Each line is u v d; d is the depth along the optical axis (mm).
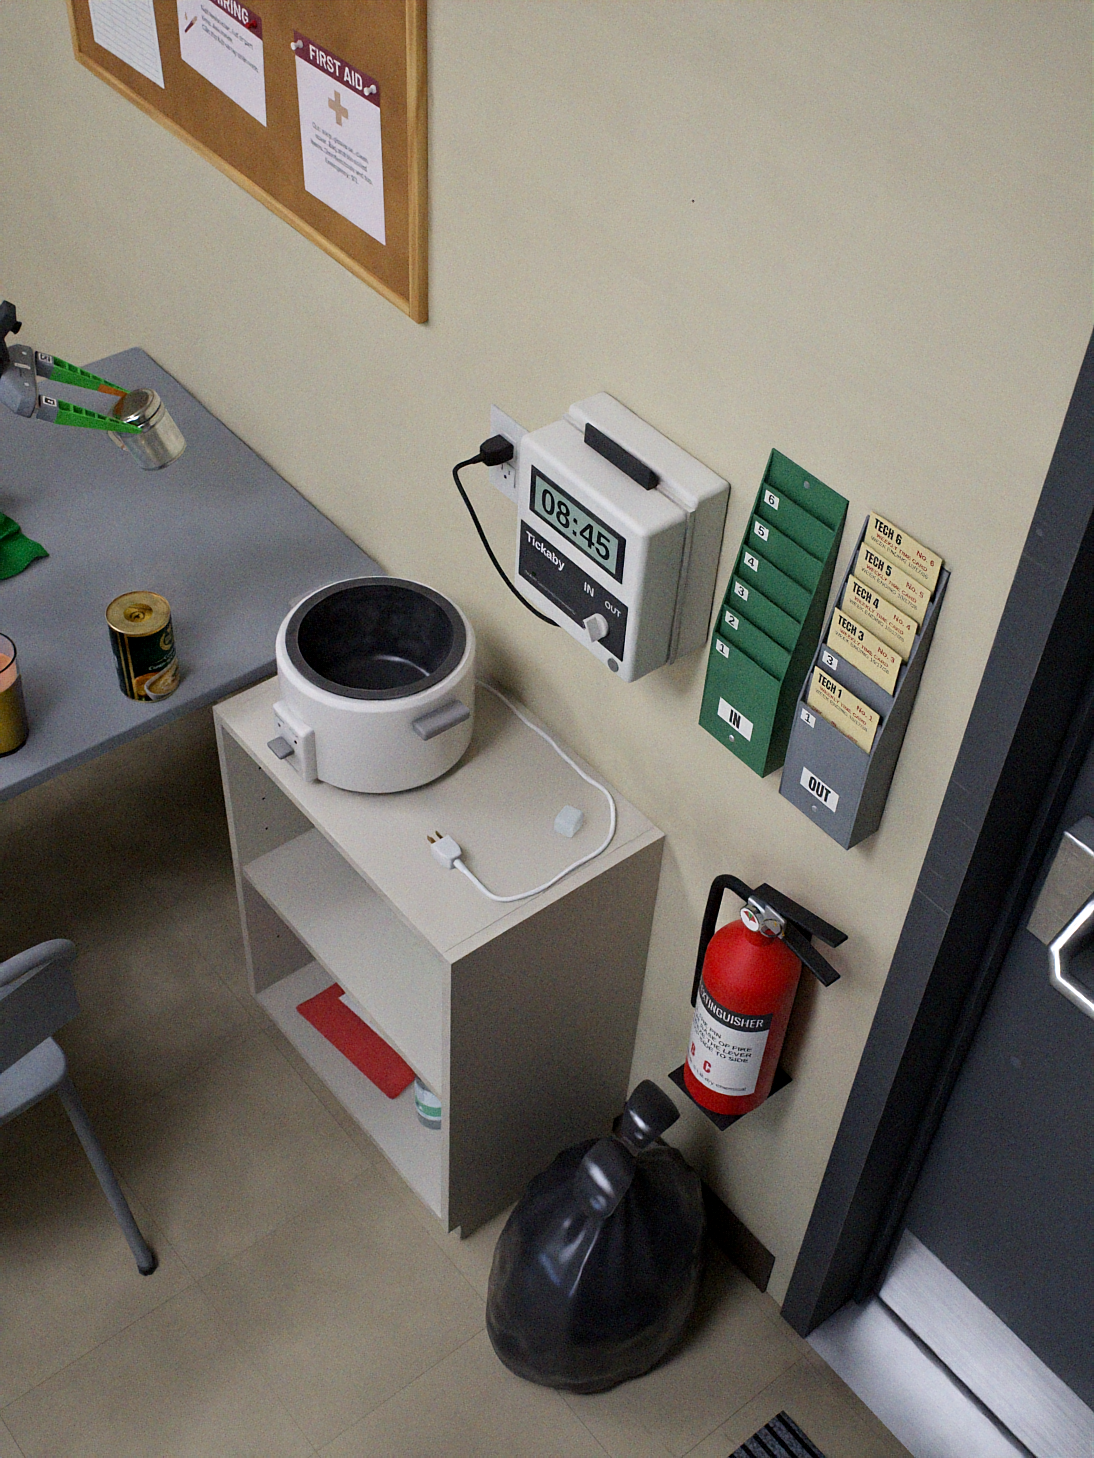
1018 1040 1960
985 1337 2300
